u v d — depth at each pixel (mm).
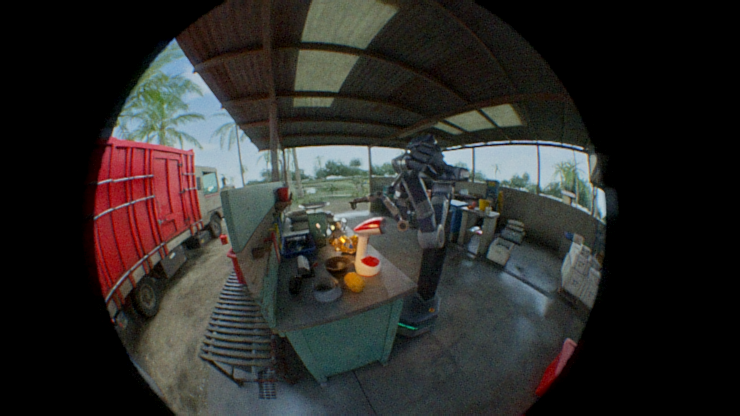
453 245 2614
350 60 1033
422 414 392
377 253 902
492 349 654
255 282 365
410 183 474
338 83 1479
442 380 605
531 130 1296
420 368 760
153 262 941
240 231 328
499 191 3047
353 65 1127
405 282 631
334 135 3462
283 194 1031
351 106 2179
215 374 527
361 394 631
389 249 2672
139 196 688
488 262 1927
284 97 1472
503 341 660
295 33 534
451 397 440
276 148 1619
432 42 581
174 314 892
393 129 3345
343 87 1574
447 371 662
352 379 753
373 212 5288
